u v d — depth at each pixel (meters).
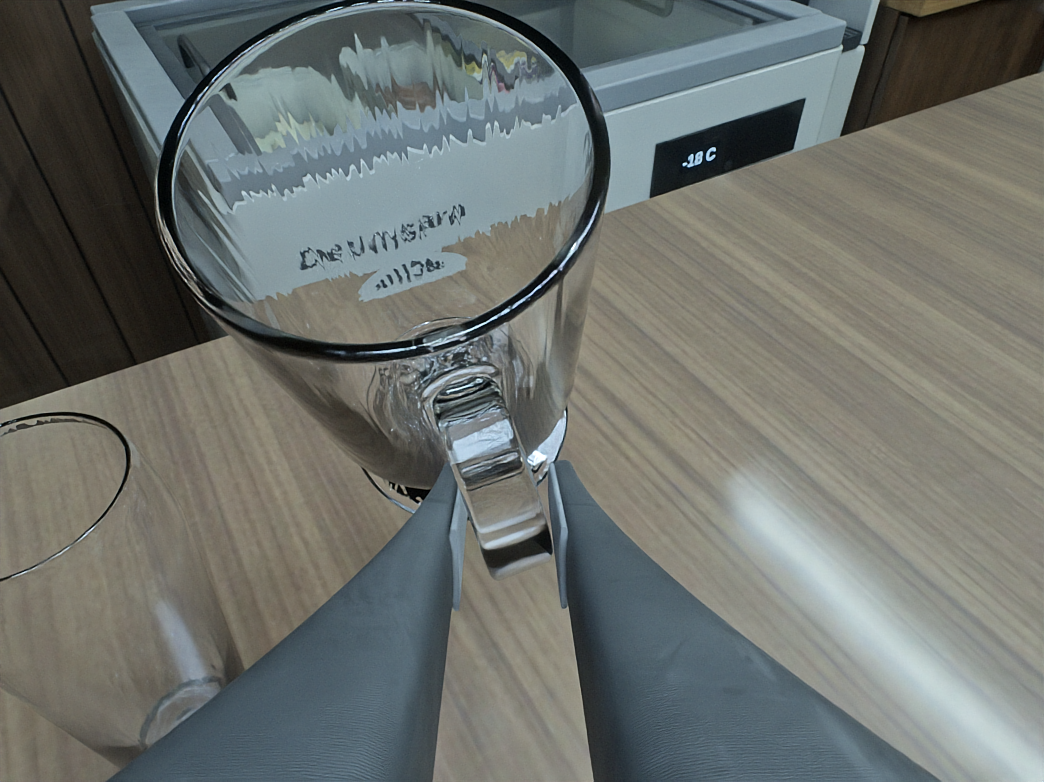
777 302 0.452
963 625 0.296
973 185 0.551
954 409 0.384
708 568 0.318
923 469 0.355
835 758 0.063
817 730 0.067
